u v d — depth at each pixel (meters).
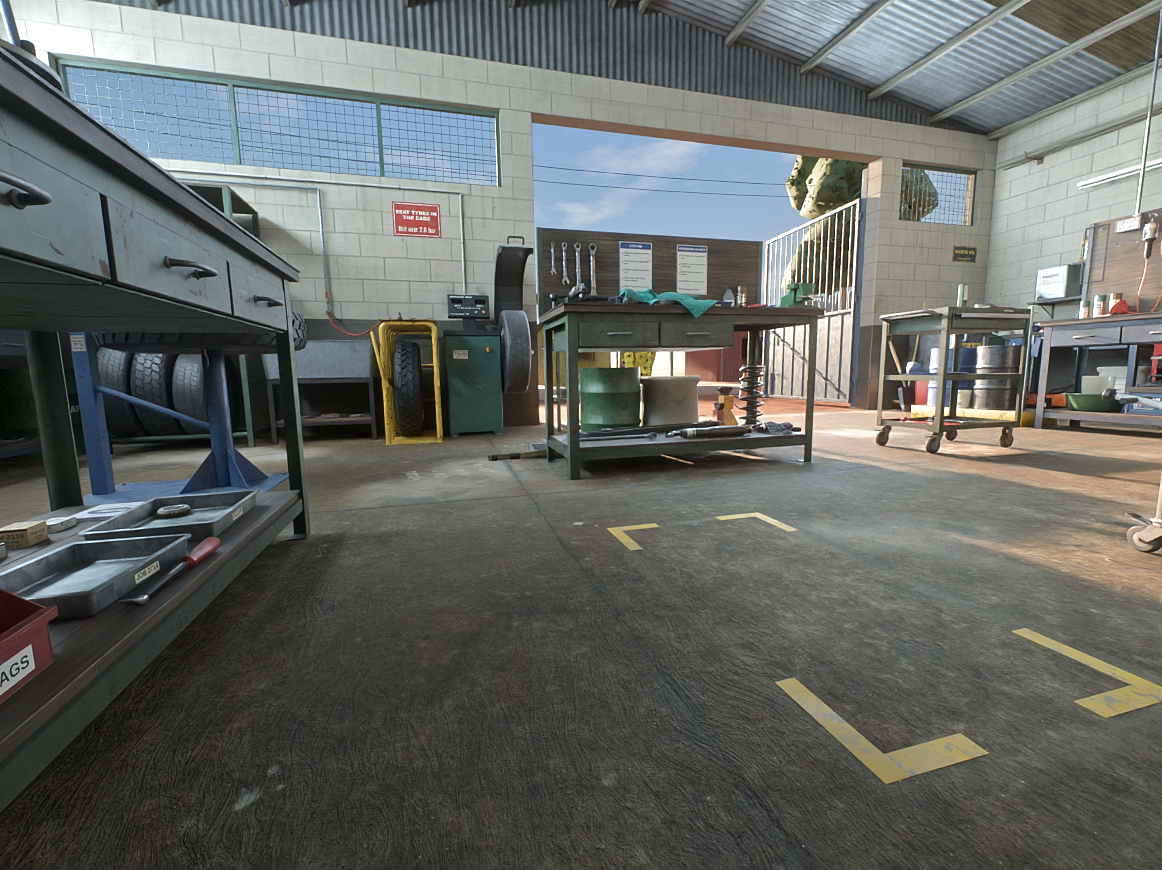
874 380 6.141
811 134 5.501
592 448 2.477
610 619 1.067
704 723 0.748
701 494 2.125
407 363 3.883
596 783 0.643
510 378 4.146
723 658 0.916
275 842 0.569
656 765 0.670
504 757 0.689
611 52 4.891
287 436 1.625
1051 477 2.333
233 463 2.373
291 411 1.619
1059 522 1.669
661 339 2.492
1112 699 0.785
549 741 0.717
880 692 0.813
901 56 5.134
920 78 5.409
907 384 6.213
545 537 1.605
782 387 7.864
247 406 3.748
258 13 4.083
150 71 3.935
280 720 0.771
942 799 0.610
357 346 3.964
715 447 2.658
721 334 2.580
